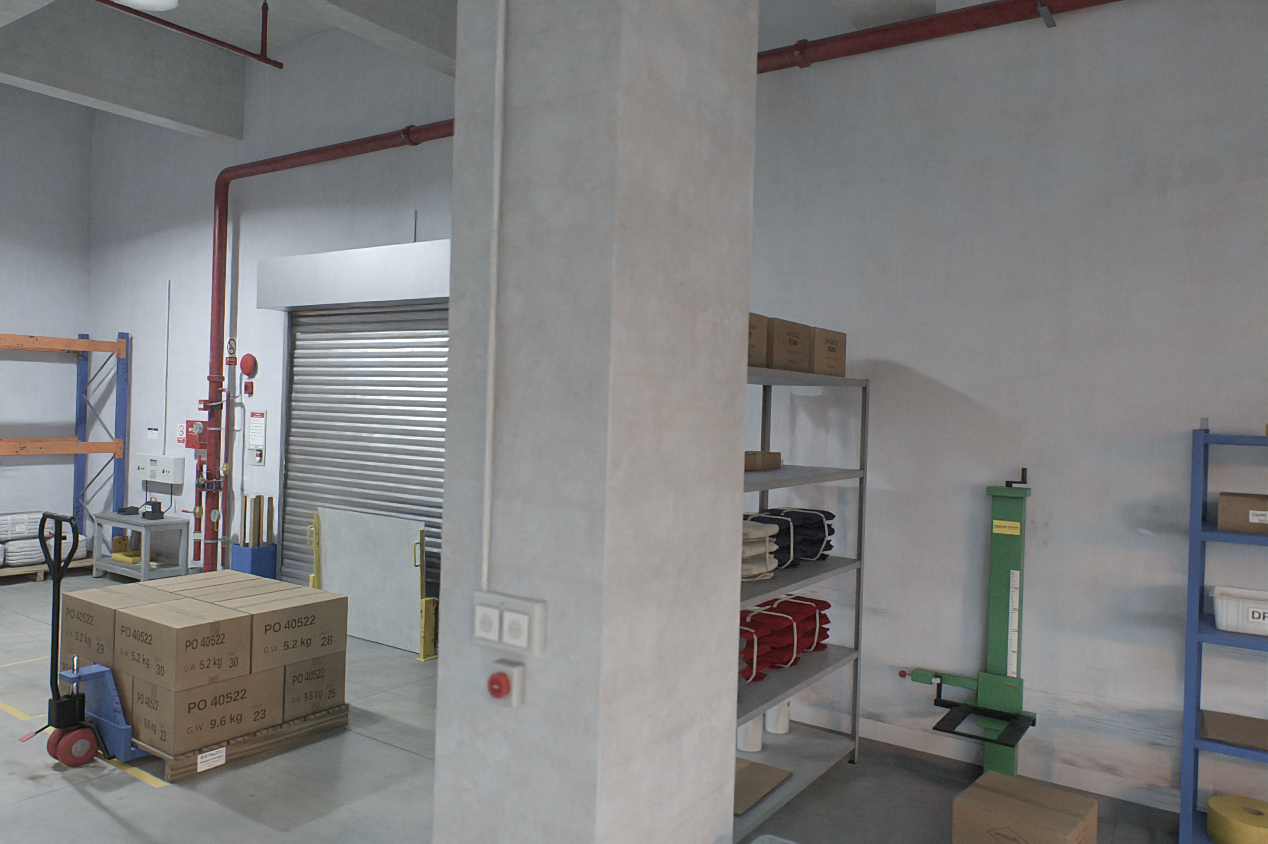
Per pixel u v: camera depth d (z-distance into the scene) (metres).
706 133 2.668
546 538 2.420
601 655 2.311
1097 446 4.189
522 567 2.466
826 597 4.927
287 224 7.730
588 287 2.353
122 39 7.246
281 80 7.810
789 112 5.097
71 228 9.569
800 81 5.062
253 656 4.543
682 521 2.615
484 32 2.578
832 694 4.899
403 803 4.066
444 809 2.621
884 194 4.779
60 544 4.314
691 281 2.621
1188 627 3.562
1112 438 4.155
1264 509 3.532
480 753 2.544
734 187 2.819
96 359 9.590
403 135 6.561
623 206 2.331
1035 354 4.347
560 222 2.409
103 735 4.434
